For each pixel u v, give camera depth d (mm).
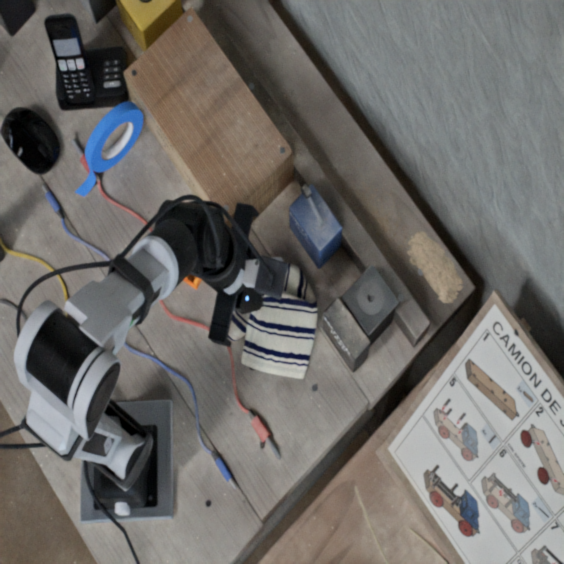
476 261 1504
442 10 1173
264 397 1451
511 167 1237
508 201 1297
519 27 1048
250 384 1455
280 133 1453
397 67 1371
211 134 1452
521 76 1098
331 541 1502
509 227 1337
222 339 1326
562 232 1213
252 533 1407
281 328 1440
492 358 1329
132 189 1525
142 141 1543
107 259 1496
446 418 1416
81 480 1410
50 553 2250
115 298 1063
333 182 1525
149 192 1524
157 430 1421
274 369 1443
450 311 1478
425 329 1432
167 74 1474
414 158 1496
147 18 1507
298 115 1550
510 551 1409
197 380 1457
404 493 1499
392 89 1427
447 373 1390
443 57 1236
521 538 1388
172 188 1525
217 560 1399
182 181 1527
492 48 1120
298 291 1467
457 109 1280
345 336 1398
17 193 1525
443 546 1477
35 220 1515
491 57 1133
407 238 1504
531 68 1071
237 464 1429
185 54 1482
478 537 1442
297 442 1436
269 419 1444
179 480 1425
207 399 1451
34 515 2270
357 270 1493
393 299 1395
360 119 1604
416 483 1495
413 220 1510
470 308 1637
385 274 1449
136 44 1580
